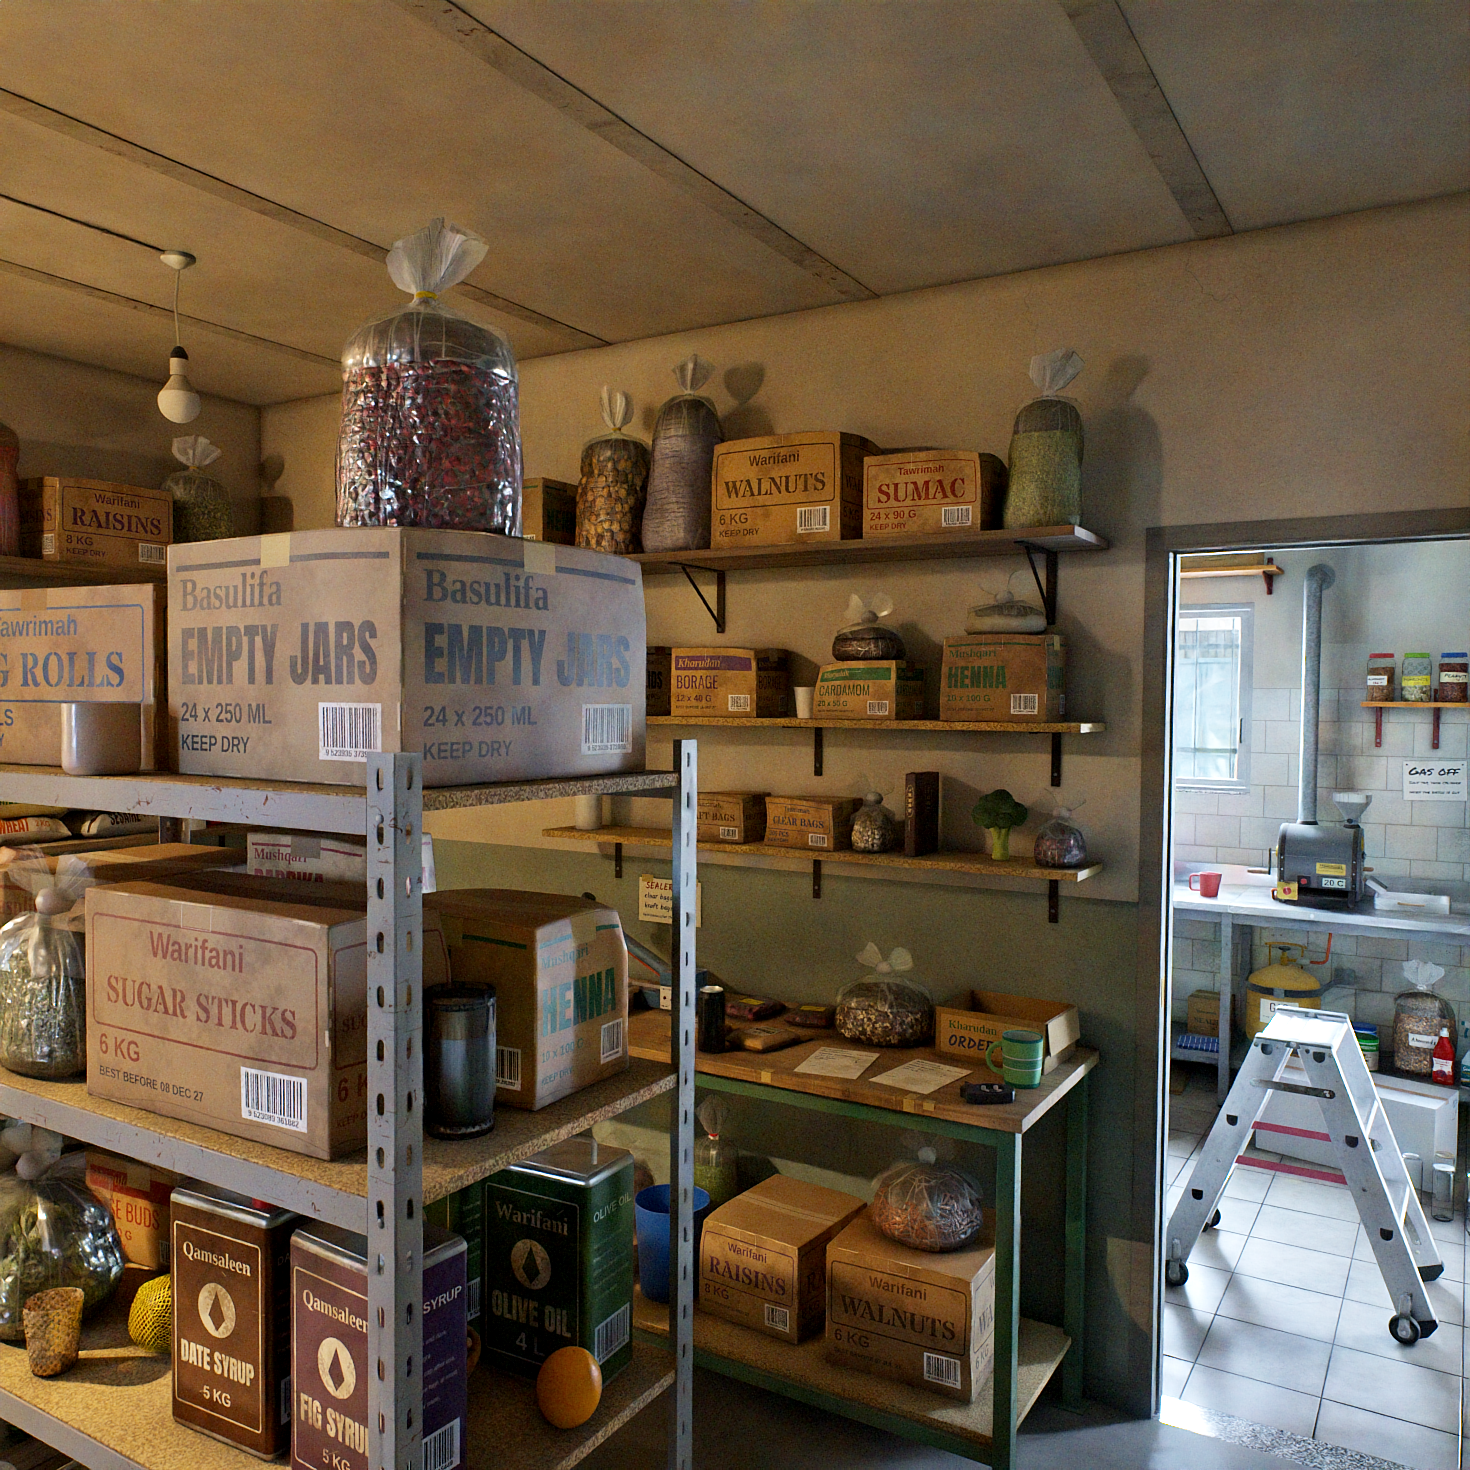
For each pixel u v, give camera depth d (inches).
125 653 56.88
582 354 148.40
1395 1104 173.89
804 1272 116.37
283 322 138.46
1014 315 120.61
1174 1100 209.77
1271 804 223.01
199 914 50.92
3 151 95.31
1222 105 86.36
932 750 126.27
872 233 110.59
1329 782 217.95
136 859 71.06
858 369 129.48
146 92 85.77
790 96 85.58
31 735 59.84
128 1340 61.95
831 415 131.26
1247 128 89.78
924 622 126.36
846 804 126.18
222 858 71.44
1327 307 106.24
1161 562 113.88
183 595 53.91
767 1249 117.32
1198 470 112.09
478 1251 61.70
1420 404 102.80
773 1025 120.96
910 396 126.51
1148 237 111.00
